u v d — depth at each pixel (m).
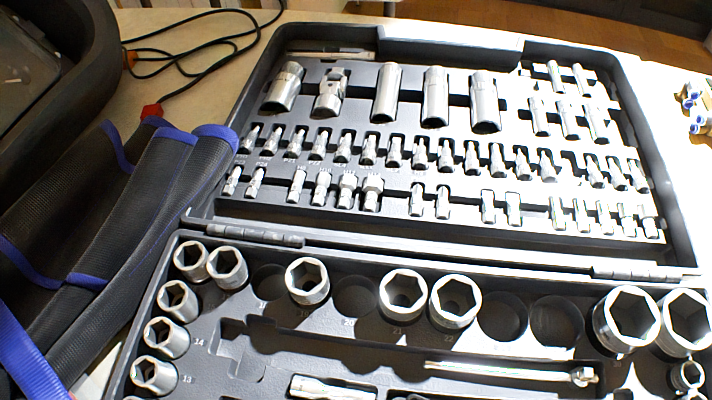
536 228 0.282
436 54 0.405
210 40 0.499
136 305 0.258
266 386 0.223
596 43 2.068
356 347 0.249
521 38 0.397
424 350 0.237
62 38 0.346
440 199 0.298
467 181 0.311
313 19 0.517
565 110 0.349
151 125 0.343
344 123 0.355
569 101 0.365
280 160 0.332
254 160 0.333
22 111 0.303
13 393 0.199
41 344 0.215
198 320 0.249
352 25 0.420
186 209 0.278
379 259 0.250
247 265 0.268
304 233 0.263
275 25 0.512
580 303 0.244
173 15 0.553
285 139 0.346
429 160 0.334
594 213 0.291
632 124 0.345
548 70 0.397
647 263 0.270
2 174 0.262
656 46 2.069
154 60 0.469
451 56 0.404
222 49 0.484
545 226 0.282
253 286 0.270
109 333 0.244
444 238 0.294
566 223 0.283
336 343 0.251
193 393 0.220
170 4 1.973
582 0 2.238
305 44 0.437
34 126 0.282
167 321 0.227
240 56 0.471
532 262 0.243
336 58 0.421
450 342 0.235
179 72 0.459
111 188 0.307
